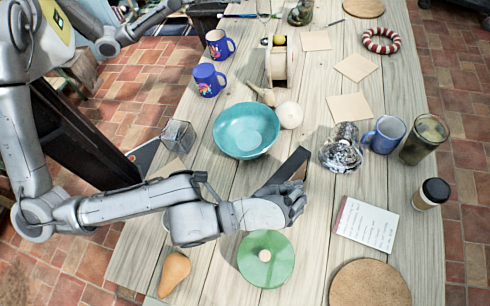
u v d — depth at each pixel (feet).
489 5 6.108
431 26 6.816
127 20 8.829
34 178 1.532
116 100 7.058
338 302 1.790
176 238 1.445
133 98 6.969
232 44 3.557
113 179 3.495
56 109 2.571
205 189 2.474
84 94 7.449
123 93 7.151
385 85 2.800
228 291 1.981
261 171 2.485
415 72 2.839
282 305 1.874
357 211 2.122
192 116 2.974
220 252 2.150
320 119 2.691
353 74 2.928
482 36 6.366
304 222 2.176
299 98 2.878
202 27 6.631
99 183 3.409
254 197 1.559
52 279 4.668
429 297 1.723
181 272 1.945
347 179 2.312
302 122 2.705
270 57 2.587
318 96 2.853
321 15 3.636
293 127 2.504
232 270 2.061
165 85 7.034
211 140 2.758
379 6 3.526
